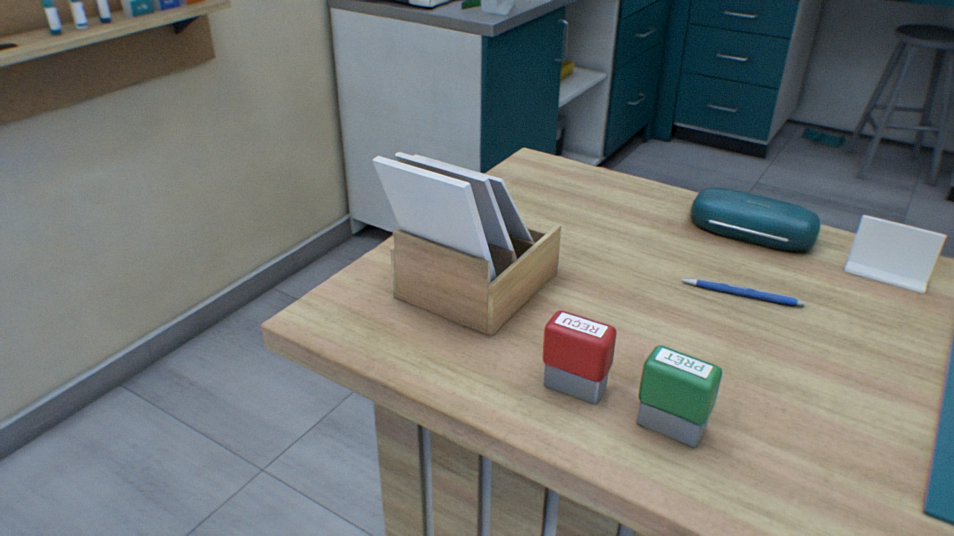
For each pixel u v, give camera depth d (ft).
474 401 2.371
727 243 3.217
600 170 3.834
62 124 5.845
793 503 2.037
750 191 10.554
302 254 8.677
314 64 7.974
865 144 11.994
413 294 2.778
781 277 2.993
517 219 2.677
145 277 6.945
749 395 2.403
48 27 5.468
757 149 11.486
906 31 10.209
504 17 7.085
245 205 7.739
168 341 7.363
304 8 7.616
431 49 7.375
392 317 2.747
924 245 2.880
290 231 8.439
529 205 3.502
